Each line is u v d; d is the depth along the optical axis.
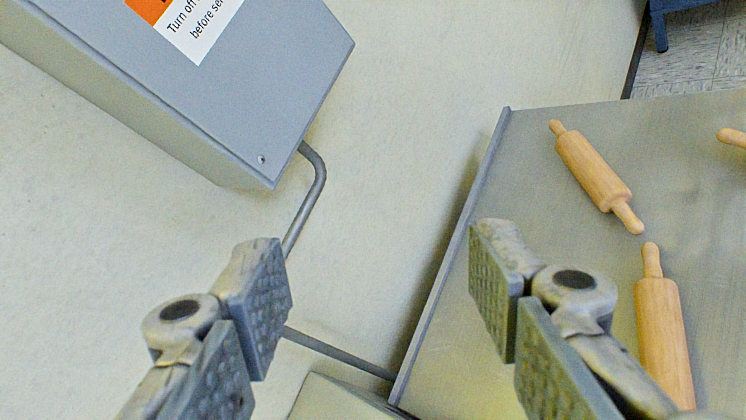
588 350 0.065
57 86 0.354
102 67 0.275
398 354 0.740
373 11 0.613
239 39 0.335
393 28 0.647
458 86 0.793
